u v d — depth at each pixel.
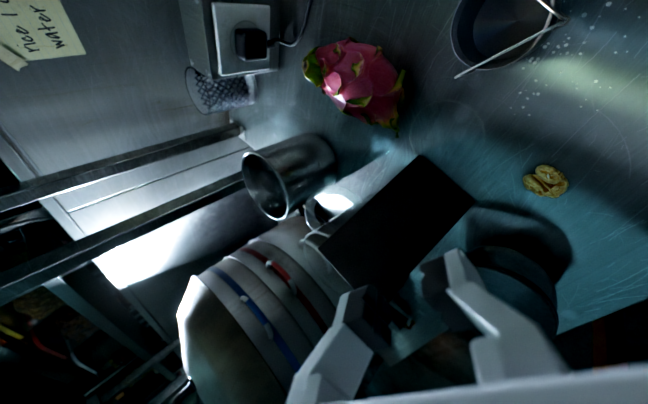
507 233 0.289
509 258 0.259
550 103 0.217
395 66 0.292
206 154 0.639
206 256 0.882
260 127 0.539
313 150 0.395
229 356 0.454
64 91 0.383
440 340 1.659
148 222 0.368
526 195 0.259
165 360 1.365
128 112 0.461
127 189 0.540
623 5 0.171
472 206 0.303
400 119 0.316
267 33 0.362
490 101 0.245
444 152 0.297
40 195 0.384
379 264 0.270
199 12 0.299
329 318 0.535
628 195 0.209
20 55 0.333
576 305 0.273
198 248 0.825
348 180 0.428
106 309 0.826
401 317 0.750
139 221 0.365
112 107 0.439
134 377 0.874
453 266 0.078
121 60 0.412
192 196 0.415
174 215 0.395
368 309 0.093
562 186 0.228
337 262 0.271
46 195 0.389
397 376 2.263
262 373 0.441
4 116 0.353
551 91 0.213
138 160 0.462
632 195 0.208
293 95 0.428
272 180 0.462
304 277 0.559
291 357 0.469
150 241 0.665
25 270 0.292
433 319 0.701
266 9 0.341
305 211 0.785
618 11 0.174
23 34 0.325
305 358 0.482
